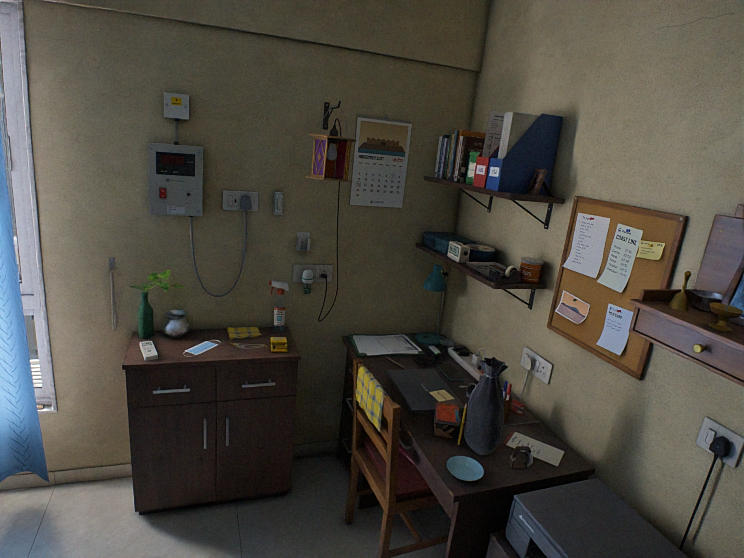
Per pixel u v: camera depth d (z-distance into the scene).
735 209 1.172
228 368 1.954
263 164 2.089
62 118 1.785
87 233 1.934
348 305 2.437
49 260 1.915
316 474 2.477
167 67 1.854
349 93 2.122
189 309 2.170
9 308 1.836
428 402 1.824
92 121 1.822
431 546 2.087
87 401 2.136
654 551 1.176
